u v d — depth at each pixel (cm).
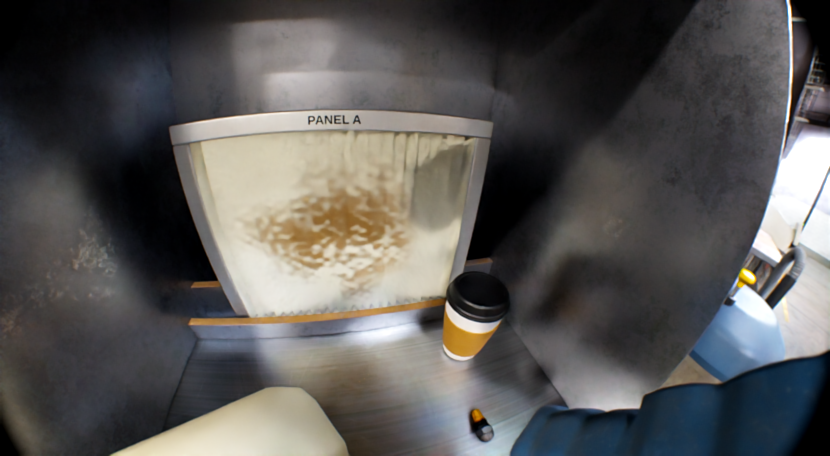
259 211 19.8
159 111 16.4
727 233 6.8
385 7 20.5
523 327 26.7
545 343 22.7
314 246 23.7
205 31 16.1
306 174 19.9
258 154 17.1
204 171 16.4
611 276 15.4
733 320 20.9
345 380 21.5
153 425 10.8
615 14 10.5
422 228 25.9
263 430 5.9
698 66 6.6
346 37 21.4
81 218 8.5
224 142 16.2
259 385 19.2
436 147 20.9
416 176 22.8
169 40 14.9
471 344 21.5
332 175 20.4
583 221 18.2
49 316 5.0
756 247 37.3
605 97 14.0
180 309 19.9
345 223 21.7
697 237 8.7
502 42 24.7
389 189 21.6
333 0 18.7
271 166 17.7
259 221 20.0
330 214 20.9
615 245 15.1
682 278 9.7
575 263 19.3
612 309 15.1
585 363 17.1
